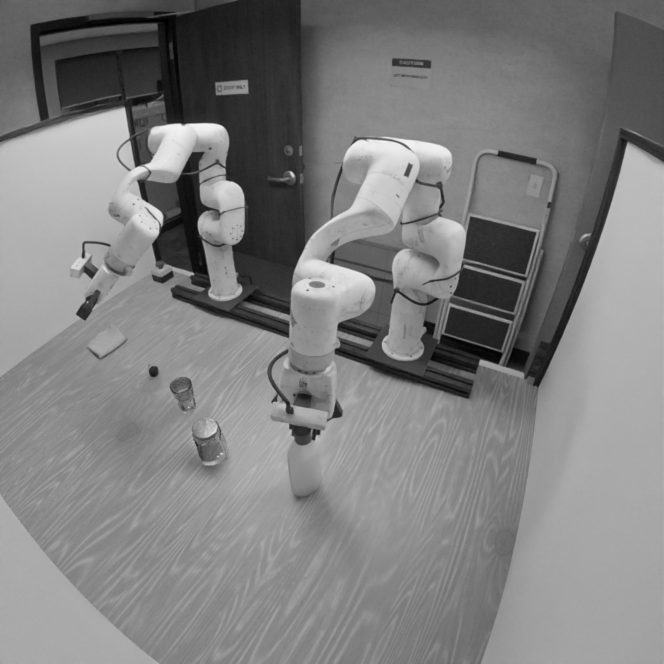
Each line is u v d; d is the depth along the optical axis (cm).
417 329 103.7
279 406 60.0
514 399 101.8
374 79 178.0
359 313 62.2
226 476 82.7
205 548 68.4
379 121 190.7
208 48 180.2
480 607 58.4
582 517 42.3
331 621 57.8
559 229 176.6
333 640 54.9
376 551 69.1
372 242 234.2
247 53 172.4
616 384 47.2
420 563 66.7
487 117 163.9
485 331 210.8
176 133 87.0
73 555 62.7
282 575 64.9
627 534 29.1
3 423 88.7
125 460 84.0
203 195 111.6
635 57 94.2
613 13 103.0
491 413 97.9
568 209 168.8
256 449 89.1
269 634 55.4
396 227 222.9
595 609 27.4
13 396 97.6
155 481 80.2
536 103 148.5
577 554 38.6
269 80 176.6
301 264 63.4
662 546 22.0
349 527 73.5
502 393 103.8
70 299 125.5
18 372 106.5
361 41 168.2
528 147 162.4
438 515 75.1
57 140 100.0
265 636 55.0
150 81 609.0
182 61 192.7
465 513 75.1
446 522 73.7
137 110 326.5
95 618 46.3
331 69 184.3
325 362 60.0
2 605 19.6
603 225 73.3
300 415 59.3
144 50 564.5
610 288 61.1
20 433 86.7
